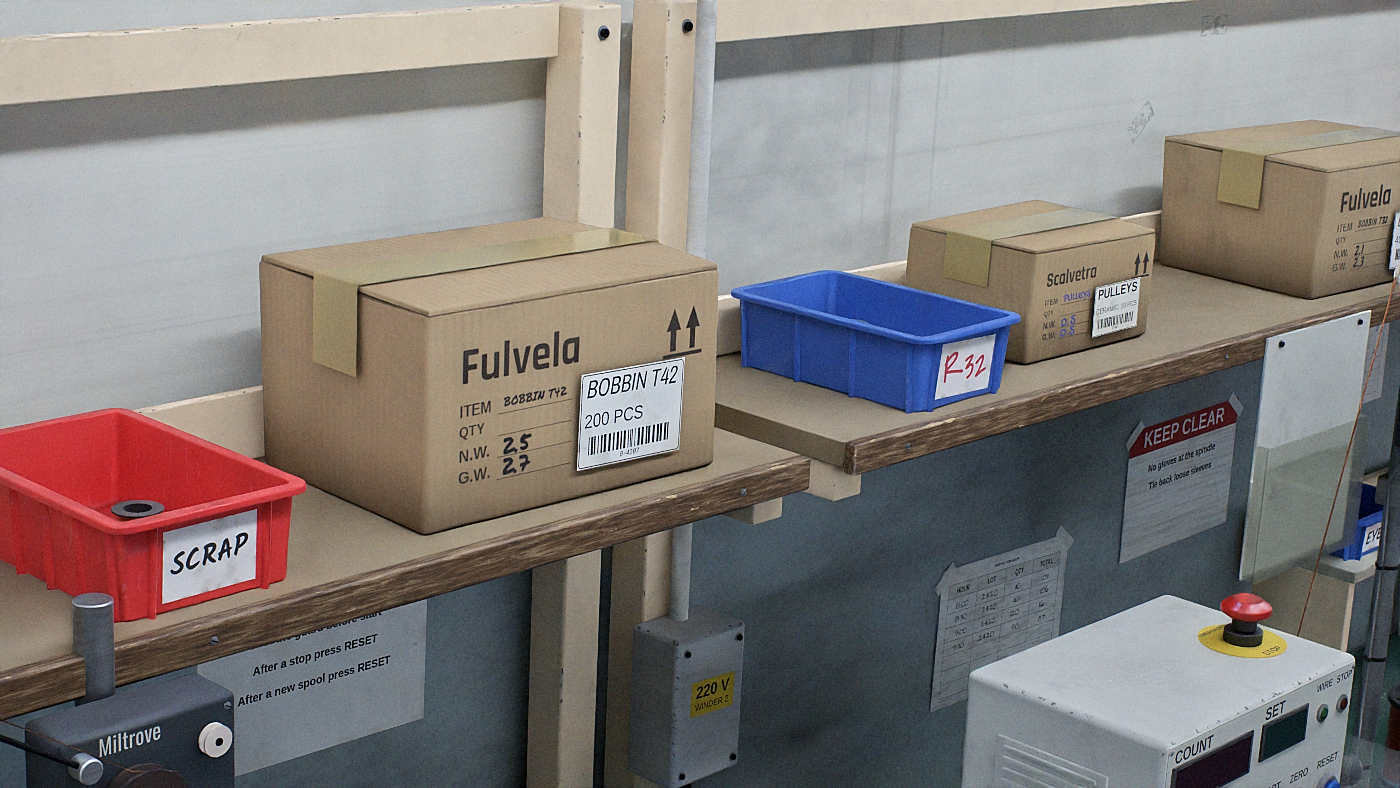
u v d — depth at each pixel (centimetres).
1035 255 196.1
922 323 196.3
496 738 193.8
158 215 159.2
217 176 161.9
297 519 153.4
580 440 158.4
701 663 192.3
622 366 160.0
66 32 151.2
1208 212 234.5
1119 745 172.3
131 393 160.8
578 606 188.4
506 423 153.9
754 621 214.3
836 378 188.4
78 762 124.1
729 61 195.6
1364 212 230.1
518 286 154.7
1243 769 178.2
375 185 171.9
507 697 193.6
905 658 232.4
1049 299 199.1
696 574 207.1
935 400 185.1
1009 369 197.9
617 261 162.8
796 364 190.6
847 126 208.2
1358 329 225.9
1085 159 235.4
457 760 191.1
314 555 147.1
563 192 179.3
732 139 198.0
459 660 188.7
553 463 157.6
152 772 126.9
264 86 163.0
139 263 159.0
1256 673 183.4
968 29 217.4
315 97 166.3
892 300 198.1
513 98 179.6
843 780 229.6
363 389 153.6
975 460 233.4
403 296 150.3
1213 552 271.2
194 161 160.3
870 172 211.9
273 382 161.1
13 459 148.5
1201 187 234.6
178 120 158.7
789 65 201.0
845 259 212.1
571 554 155.6
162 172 158.7
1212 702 177.4
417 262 158.7
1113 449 251.1
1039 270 196.9
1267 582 271.6
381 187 172.3
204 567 137.7
